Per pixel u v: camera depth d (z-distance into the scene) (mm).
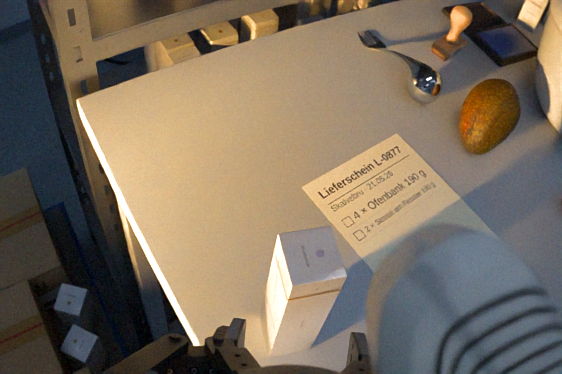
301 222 488
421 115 602
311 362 406
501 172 563
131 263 911
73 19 545
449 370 63
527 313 63
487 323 61
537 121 632
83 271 1182
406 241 79
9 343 866
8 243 1012
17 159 1585
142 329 1152
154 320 982
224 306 427
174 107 559
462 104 626
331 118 578
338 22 697
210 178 506
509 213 527
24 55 1899
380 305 69
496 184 551
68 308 994
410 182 535
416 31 713
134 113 547
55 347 925
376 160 547
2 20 1876
